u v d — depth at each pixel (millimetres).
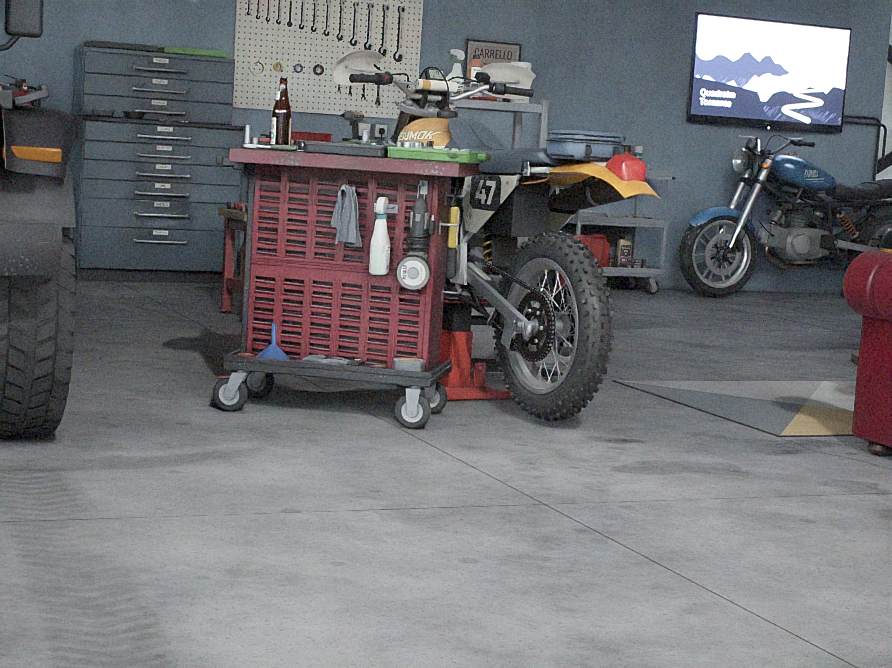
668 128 11780
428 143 5678
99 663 2934
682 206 11915
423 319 5587
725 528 4330
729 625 3431
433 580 3632
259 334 5697
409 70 10920
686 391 6775
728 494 4772
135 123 10246
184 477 4524
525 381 5776
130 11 10157
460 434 5466
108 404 5602
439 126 6256
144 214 9810
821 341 9084
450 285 6256
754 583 3785
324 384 6361
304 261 5636
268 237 5655
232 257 8536
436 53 10997
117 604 3298
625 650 3212
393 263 5585
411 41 10898
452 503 4417
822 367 7918
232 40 10436
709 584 3751
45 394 4648
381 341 5642
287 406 5798
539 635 3274
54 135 4524
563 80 11398
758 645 3303
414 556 3830
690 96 11711
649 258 11865
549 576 3729
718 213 11356
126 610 3261
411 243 5484
